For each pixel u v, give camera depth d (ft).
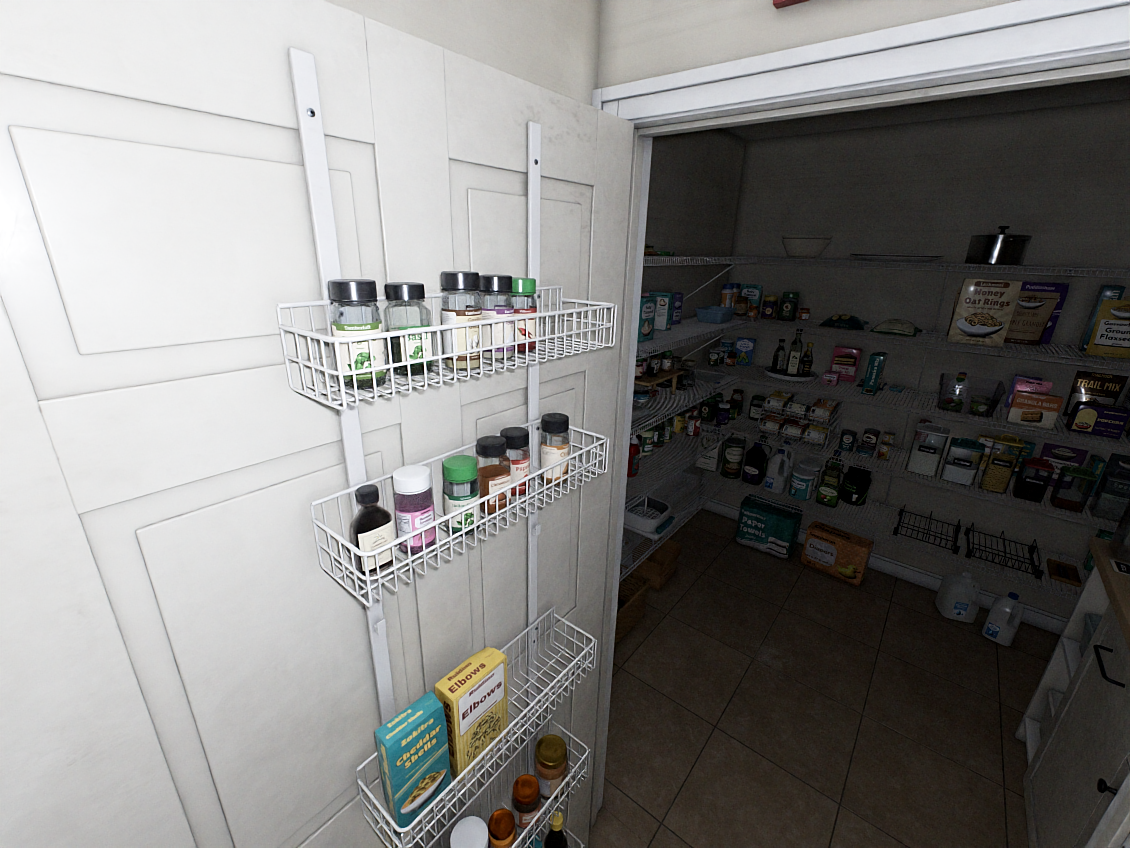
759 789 5.735
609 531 4.046
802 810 5.530
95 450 1.324
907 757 6.147
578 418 3.138
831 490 9.142
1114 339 6.382
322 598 1.976
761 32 2.410
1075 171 6.869
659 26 2.702
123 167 1.244
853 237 8.697
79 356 1.269
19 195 1.129
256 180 1.472
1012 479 7.857
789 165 9.044
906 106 6.949
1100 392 7.103
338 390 1.795
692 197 8.218
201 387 1.481
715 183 8.766
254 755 1.901
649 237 7.449
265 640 1.828
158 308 1.362
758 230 9.653
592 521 3.559
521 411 2.669
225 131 1.397
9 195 1.117
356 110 1.644
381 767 2.212
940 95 2.168
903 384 8.771
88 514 1.355
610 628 4.571
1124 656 4.205
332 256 1.667
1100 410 6.540
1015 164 7.219
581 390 3.092
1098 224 6.856
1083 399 7.213
